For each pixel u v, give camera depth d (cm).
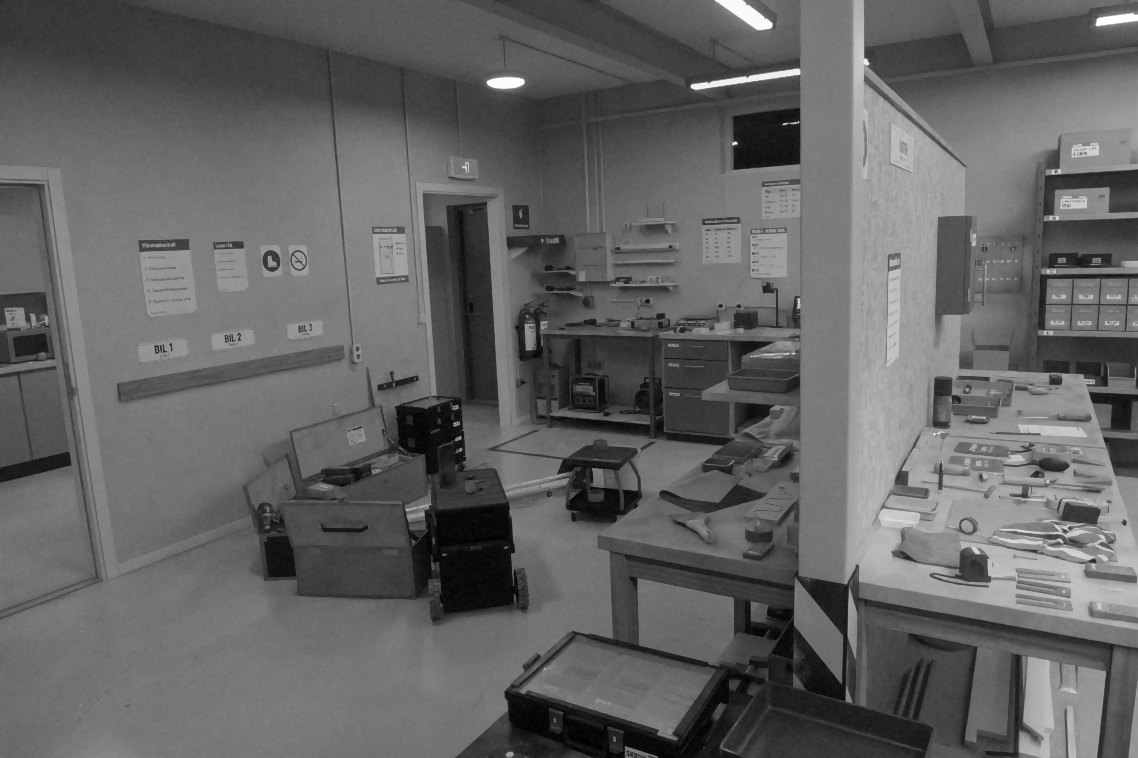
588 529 442.2
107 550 395.1
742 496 222.2
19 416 592.9
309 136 495.0
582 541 424.5
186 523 434.4
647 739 143.6
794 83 590.5
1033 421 292.3
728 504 216.0
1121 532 182.3
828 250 146.0
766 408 643.1
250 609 357.2
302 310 497.6
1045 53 502.2
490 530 342.8
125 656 317.1
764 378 174.9
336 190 516.6
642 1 433.9
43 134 360.1
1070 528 180.8
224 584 386.2
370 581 363.1
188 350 430.4
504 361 695.3
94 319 385.5
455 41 500.4
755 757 147.5
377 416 522.9
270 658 312.2
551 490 500.3
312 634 331.2
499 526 343.3
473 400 828.9
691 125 639.4
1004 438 270.5
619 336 641.4
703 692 155.4
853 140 140.7
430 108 591.4
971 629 155.7
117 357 396.5
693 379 607.0
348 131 522.7
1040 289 526.6
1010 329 540.4
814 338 150.1
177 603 366.1
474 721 264.9
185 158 423.0
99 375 389.0
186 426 431.9
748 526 191.1
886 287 196.4
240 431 462.3
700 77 527.1
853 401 151.3
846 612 154.9
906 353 233.7
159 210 411.9
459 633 327.4
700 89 574.7
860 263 150.9
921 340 264.2
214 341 444.1
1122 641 139.7
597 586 367.3
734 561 179.1
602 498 467.6
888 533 189.8
